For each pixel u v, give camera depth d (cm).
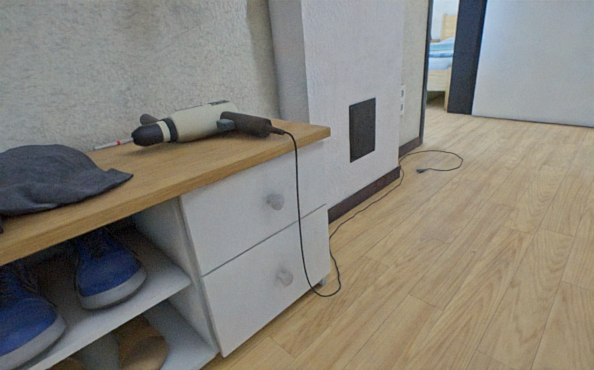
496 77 229.1
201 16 83.2
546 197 124.8
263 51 99.6
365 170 133.0
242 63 95.3
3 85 59.8
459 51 245.1
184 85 84.3
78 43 66.3
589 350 65.8
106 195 46.3
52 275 63.3
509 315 75.7
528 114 221.1
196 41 83.8
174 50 80.4
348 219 122.9
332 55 102.2
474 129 217.8
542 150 170.8
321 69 100.0
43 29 62.0
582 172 142.0
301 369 68.0
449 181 146.4
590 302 76.9
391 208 128.4
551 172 145.0
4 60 59.1
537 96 213.8
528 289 82.5
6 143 62.0
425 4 164.1
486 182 141.8
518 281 85.4
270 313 73.7
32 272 61.2
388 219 120.9
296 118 105.6
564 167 148.6
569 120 204.7
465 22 235.6
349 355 70.0
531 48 208.1
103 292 50.7
